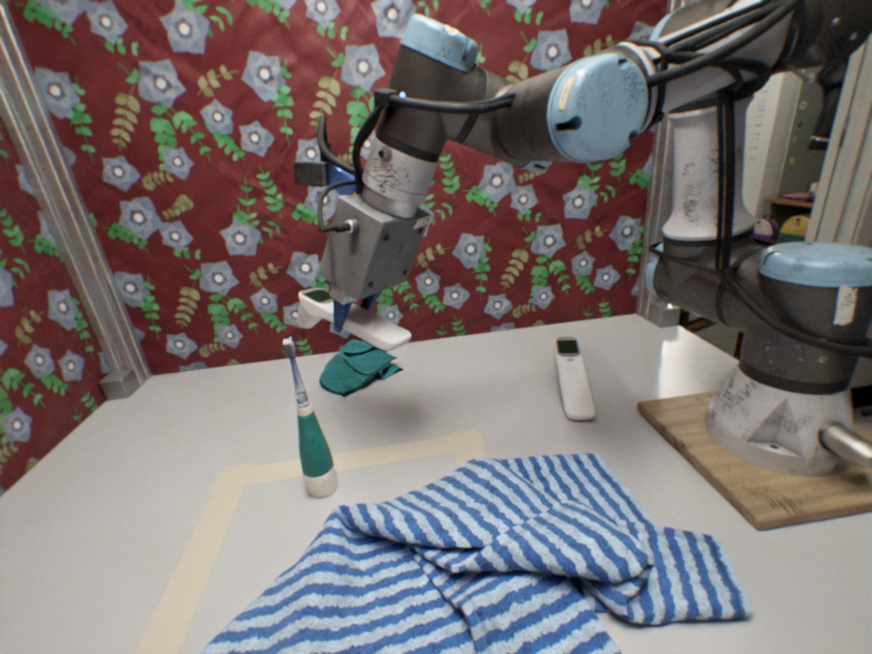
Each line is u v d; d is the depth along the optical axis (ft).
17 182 1.982
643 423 1.784
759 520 1.260
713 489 1.433
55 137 2.073
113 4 1.932
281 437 1.916
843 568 1.149
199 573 1.308
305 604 1.091
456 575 1.158
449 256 2.551
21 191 1.997
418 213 1.475
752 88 1.114
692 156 1.478
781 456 1.394
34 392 1.929
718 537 1.267
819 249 1.325
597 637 1.019
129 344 2.432
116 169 2.180
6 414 1.783
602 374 2.171
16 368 1.856
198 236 2.346
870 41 4.475
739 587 1.097
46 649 1.136
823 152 12.319
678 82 1.003
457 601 1.058
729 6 1.098
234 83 2.099
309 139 2.230
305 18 2.034
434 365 2.419
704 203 1.521
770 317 1.299
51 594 1.287
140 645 1.123
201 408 2.209
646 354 2.322
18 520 1.583
